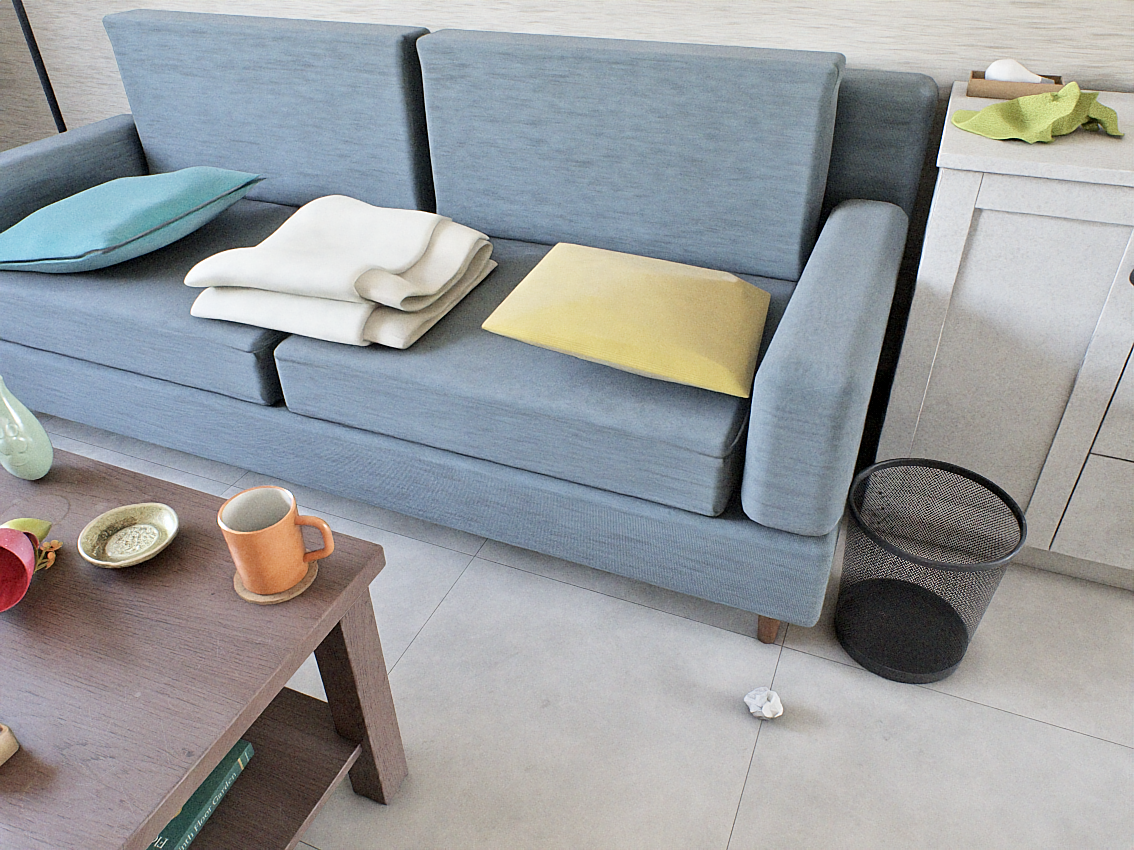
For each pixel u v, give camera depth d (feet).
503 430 4.430
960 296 4.457
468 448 4.630
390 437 4.856
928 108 4.977
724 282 4.793
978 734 4.281
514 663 4.696
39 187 6.301
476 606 5.051
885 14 5.251
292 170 6.452
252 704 2.755
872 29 5.322
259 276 4.741
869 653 4.544
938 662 4.641
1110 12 4.817
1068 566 5.151
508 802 4.016
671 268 4.834
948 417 4.849
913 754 4.193
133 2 7.400
